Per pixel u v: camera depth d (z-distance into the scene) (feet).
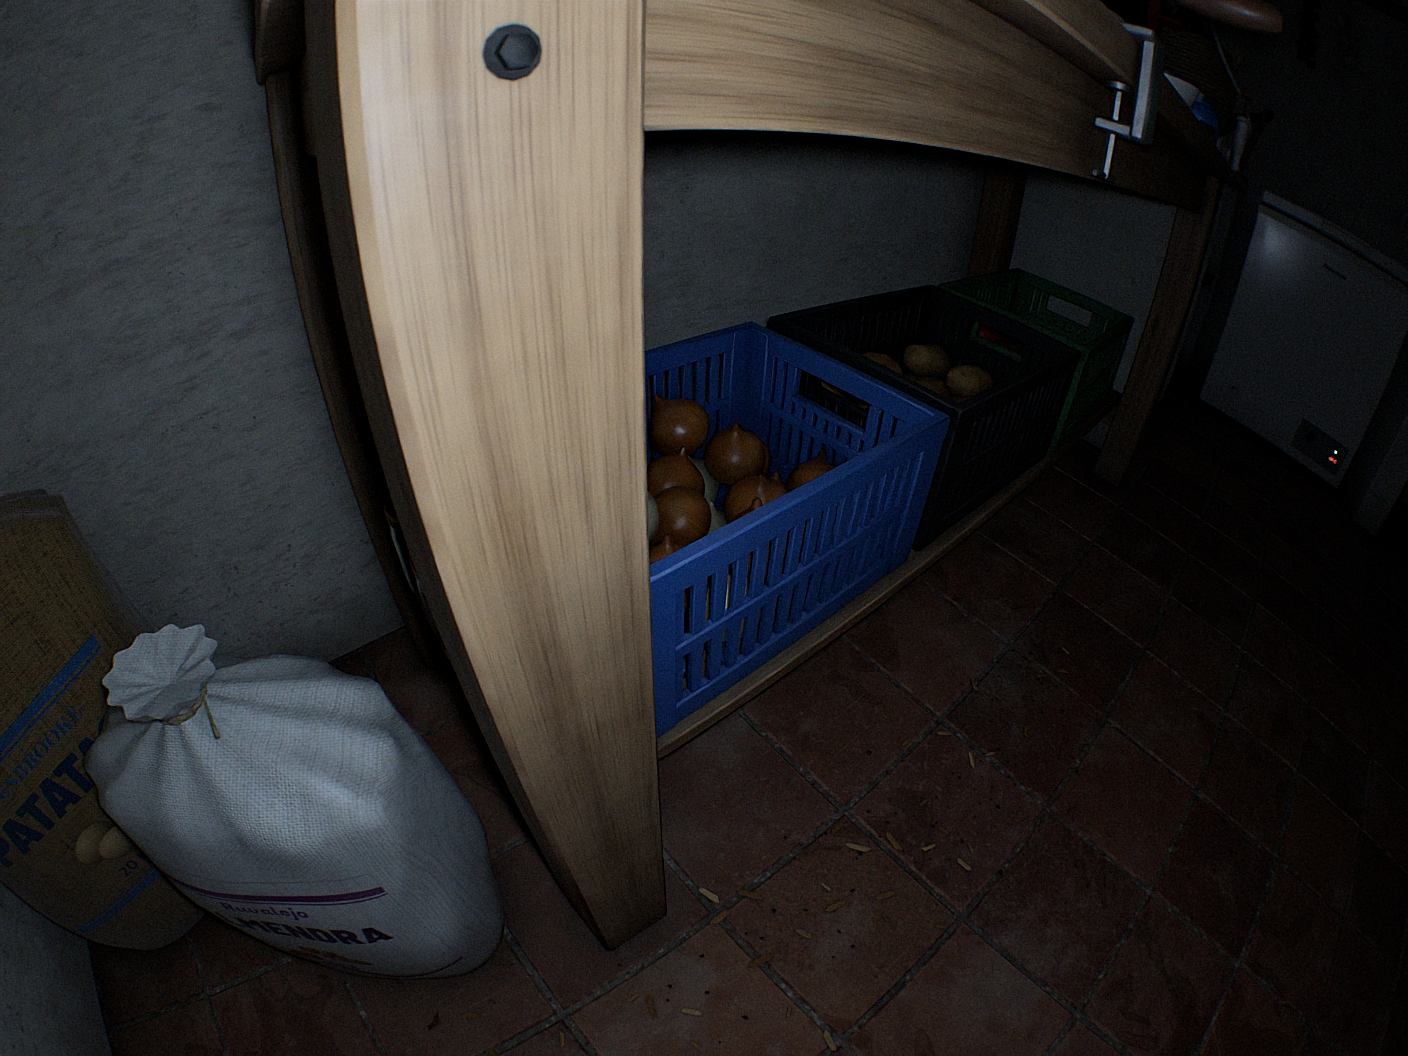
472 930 1.417
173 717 0.864
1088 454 4.383
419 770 1.234
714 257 2.905
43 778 0.911
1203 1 0.670
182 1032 1.130
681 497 1.964
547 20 0.348
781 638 1.931
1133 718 2.454
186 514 1.815
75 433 1.341
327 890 1.001
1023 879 1.909
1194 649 2.771
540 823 0.990
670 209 2.586
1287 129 3.838
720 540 1.412
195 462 1.759
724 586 1.561
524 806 1.123
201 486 1.817
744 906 1.905
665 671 1.552
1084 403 3.228
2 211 0.783
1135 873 1.838
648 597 0.822
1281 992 1.191
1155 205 3.179
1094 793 2.167
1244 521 3.785
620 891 1.420
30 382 1.128
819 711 2.575
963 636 2.905
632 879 1.419
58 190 0.918
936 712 2.562
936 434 1.916
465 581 0.604
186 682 0.874
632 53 0.406
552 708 0.813
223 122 1.230
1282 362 4.338
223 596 2.079
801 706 2.595
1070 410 2.914
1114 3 3.523
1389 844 1.484
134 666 0.872
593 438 0.619
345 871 0.989
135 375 1.441
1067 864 1.929
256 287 1.629
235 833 0.860
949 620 2.990
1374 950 1.090
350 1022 1.395
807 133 2.789
